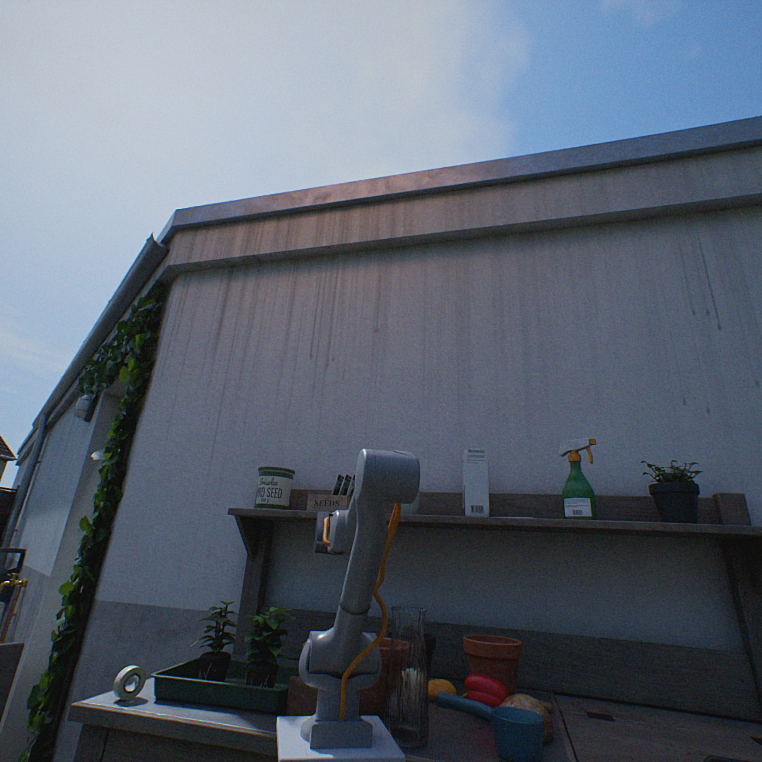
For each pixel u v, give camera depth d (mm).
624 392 1433
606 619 1232
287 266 1963
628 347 1480
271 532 1521
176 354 1940
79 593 1676
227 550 1568
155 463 1768
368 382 1667
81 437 3107
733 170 1548
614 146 1665
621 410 1415
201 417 1792
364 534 615
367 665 714
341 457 1588
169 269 2094
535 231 1721
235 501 1627
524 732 740
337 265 1897
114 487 1835
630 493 1327
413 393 1608
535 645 1215
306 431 1657
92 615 1617
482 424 1508
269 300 1920
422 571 1390
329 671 703
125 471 1845
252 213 2005
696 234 1561
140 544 1658
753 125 1556
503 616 1294
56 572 2524
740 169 1543
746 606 1122
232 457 1694
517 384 1527
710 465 1302
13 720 2291
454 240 1797
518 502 1356
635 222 1634
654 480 1323
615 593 1248
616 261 1598
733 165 1554
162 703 910
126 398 1996
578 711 1024
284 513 1343
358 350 1726
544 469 1409
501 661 1038
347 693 695
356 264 1875
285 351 1806
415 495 581
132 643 1532
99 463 2777
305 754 625
